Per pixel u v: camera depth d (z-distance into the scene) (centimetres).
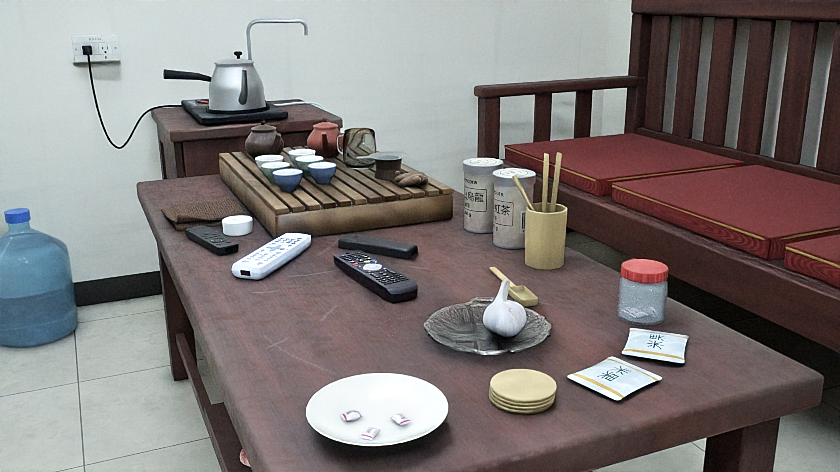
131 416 185.8
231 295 122.0
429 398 87.4
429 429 80.6
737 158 239.0
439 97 280.2
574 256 137.4
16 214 218.3
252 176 169.9
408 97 275.5
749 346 103.1
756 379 94.6
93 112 236.9
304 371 97.8
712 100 246.2
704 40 256.0
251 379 95.9
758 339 221.6
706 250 173.1
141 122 243.0
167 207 170.8
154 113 232.3
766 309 159.9
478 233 150.6
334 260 132.6
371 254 139.6
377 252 139.2
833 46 205.7
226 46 246.9
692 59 251.7
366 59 265.9
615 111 301.9
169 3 237.2
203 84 247.3
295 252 137.4
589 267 132.1
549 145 256.1
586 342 104.7
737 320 234.1
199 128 205.8
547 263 131.1
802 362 208.1
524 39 287.4
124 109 240.1
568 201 219.5
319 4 254.9
